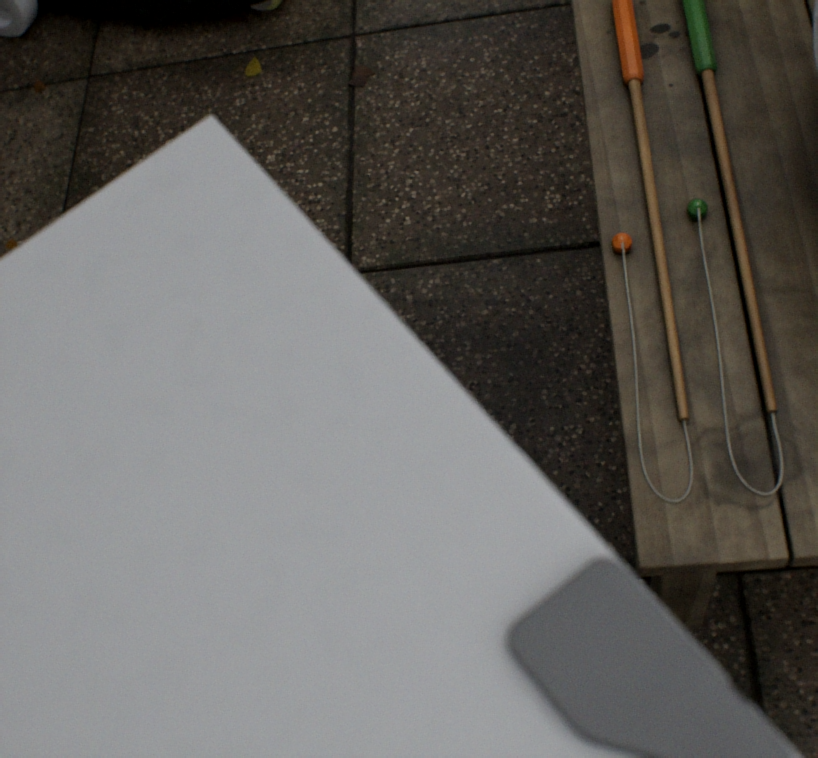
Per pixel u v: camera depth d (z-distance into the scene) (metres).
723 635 1.215
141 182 0.561
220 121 1.754
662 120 1.056
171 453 0.479
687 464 0.883
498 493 0.440
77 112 1.831
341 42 1.786
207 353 0.501
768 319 0.931
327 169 1.660
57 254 0.548
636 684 0.384
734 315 0.939
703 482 0.873
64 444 0.492
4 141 1.833
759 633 1.209
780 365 0.908
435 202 1.588
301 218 0.528
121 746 0.420
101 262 0.540
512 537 0.430
